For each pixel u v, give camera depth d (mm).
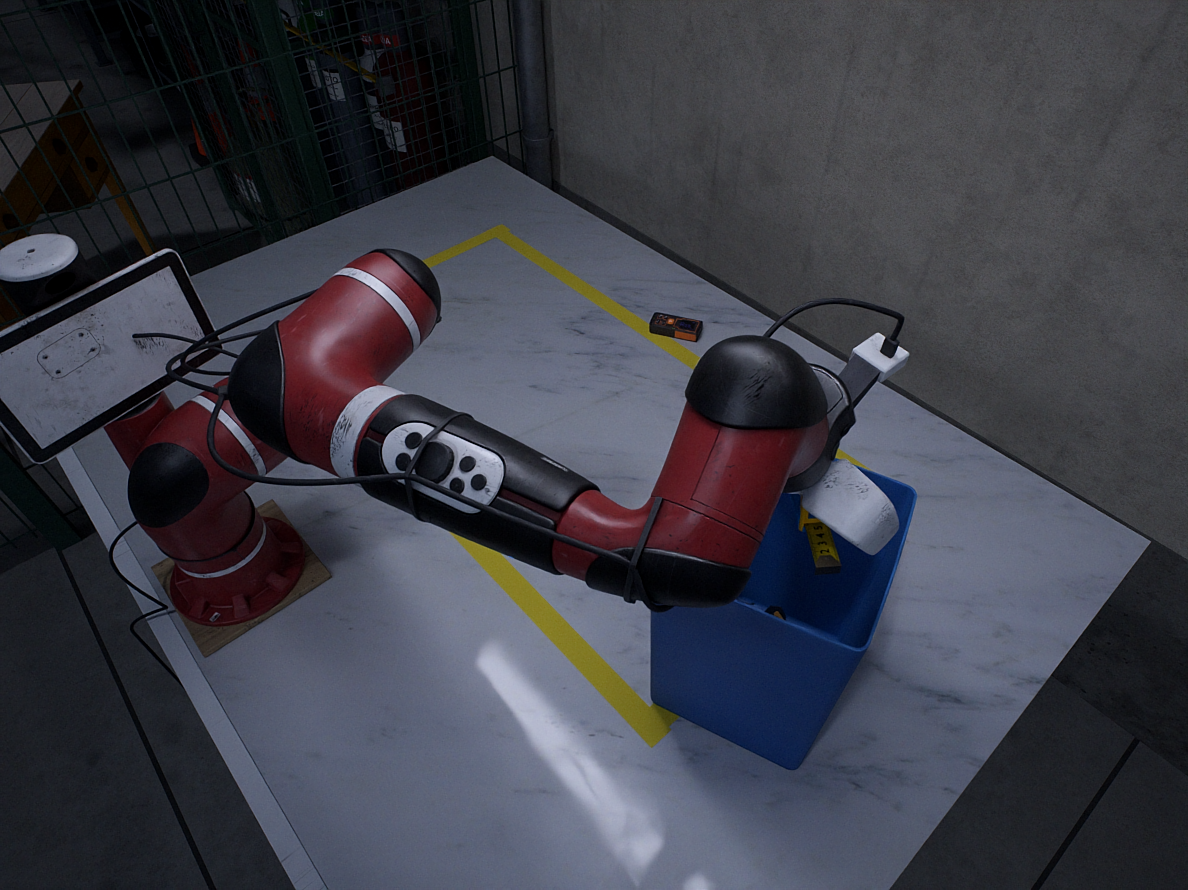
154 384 959
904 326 1742
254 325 1717
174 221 3412
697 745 1068
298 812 1011
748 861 968
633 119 2095
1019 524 1325
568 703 1111
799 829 993
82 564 2165
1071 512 1342
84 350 870
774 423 505
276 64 2134
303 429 623
